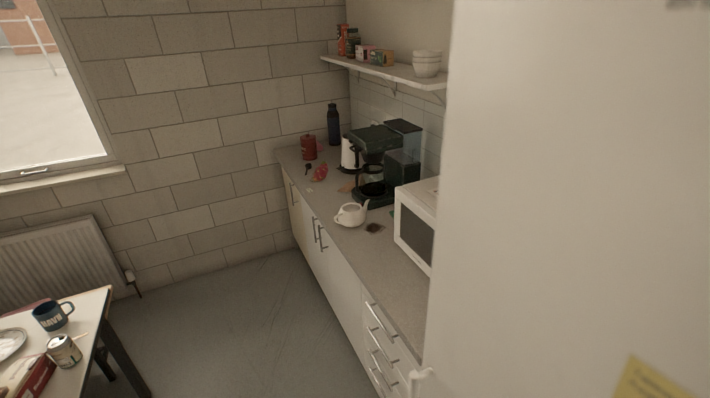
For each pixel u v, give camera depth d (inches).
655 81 10.90
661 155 11.23
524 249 17.63
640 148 11.72
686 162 10.69
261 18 80.48
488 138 18.03
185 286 100.13
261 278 101.80
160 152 84.29
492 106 17.23
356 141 60.69
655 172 11.49
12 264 78.31
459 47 18.30
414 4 61.81
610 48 11.80
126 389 73.03
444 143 21.57
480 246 20.82
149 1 70.66
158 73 76.82
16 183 77.66
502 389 22.35
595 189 13.47
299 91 91.97
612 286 13.82
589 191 13.71
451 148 21.06
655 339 12.84
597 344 15.11
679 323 11.99
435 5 56.88
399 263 51.39
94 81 72.73
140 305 94.24
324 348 79.76
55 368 45.57
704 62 9.79
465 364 25.86
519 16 14.63
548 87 14.21
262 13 80.10
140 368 77.23
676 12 10.07
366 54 72.06
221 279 102.14
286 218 108.16
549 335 17.51
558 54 13.49
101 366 72.12
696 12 9.70
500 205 18.43
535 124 15.21
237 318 88.76
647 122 11.35
